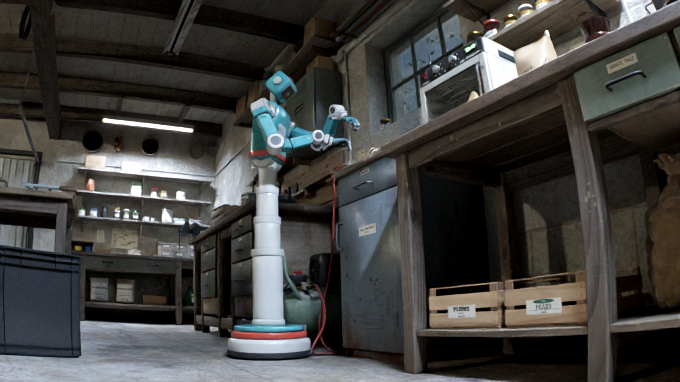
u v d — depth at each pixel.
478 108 1.225
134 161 5.759
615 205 1.426
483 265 1.949
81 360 1.502
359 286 1.979
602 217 0.906
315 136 2.152
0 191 1.884
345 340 2.042
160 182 5.900
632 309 1.100
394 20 2.769
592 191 0.927
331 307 2.436
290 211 2.891
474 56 1.481
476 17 1.976
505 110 1.195
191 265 5.368
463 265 1.886
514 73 1.503
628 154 1.321
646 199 1.236
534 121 1.297
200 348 2.394
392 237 1.803
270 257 2.136
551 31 1.625
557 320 1.030
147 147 5.884
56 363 1.335
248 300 2.829
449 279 1.831
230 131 5.814
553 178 1.620
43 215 2.483
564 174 1.573
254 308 2.110
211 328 4.649
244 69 4.604
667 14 0.689
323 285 2.493
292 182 3.862
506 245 1.786
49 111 4.372
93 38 3.782
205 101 5.241
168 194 5.929
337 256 2.550
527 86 1.071
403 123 2.619
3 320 1.329
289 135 2.442
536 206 1.764
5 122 4.835
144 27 3.760
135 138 5.817
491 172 1.852
